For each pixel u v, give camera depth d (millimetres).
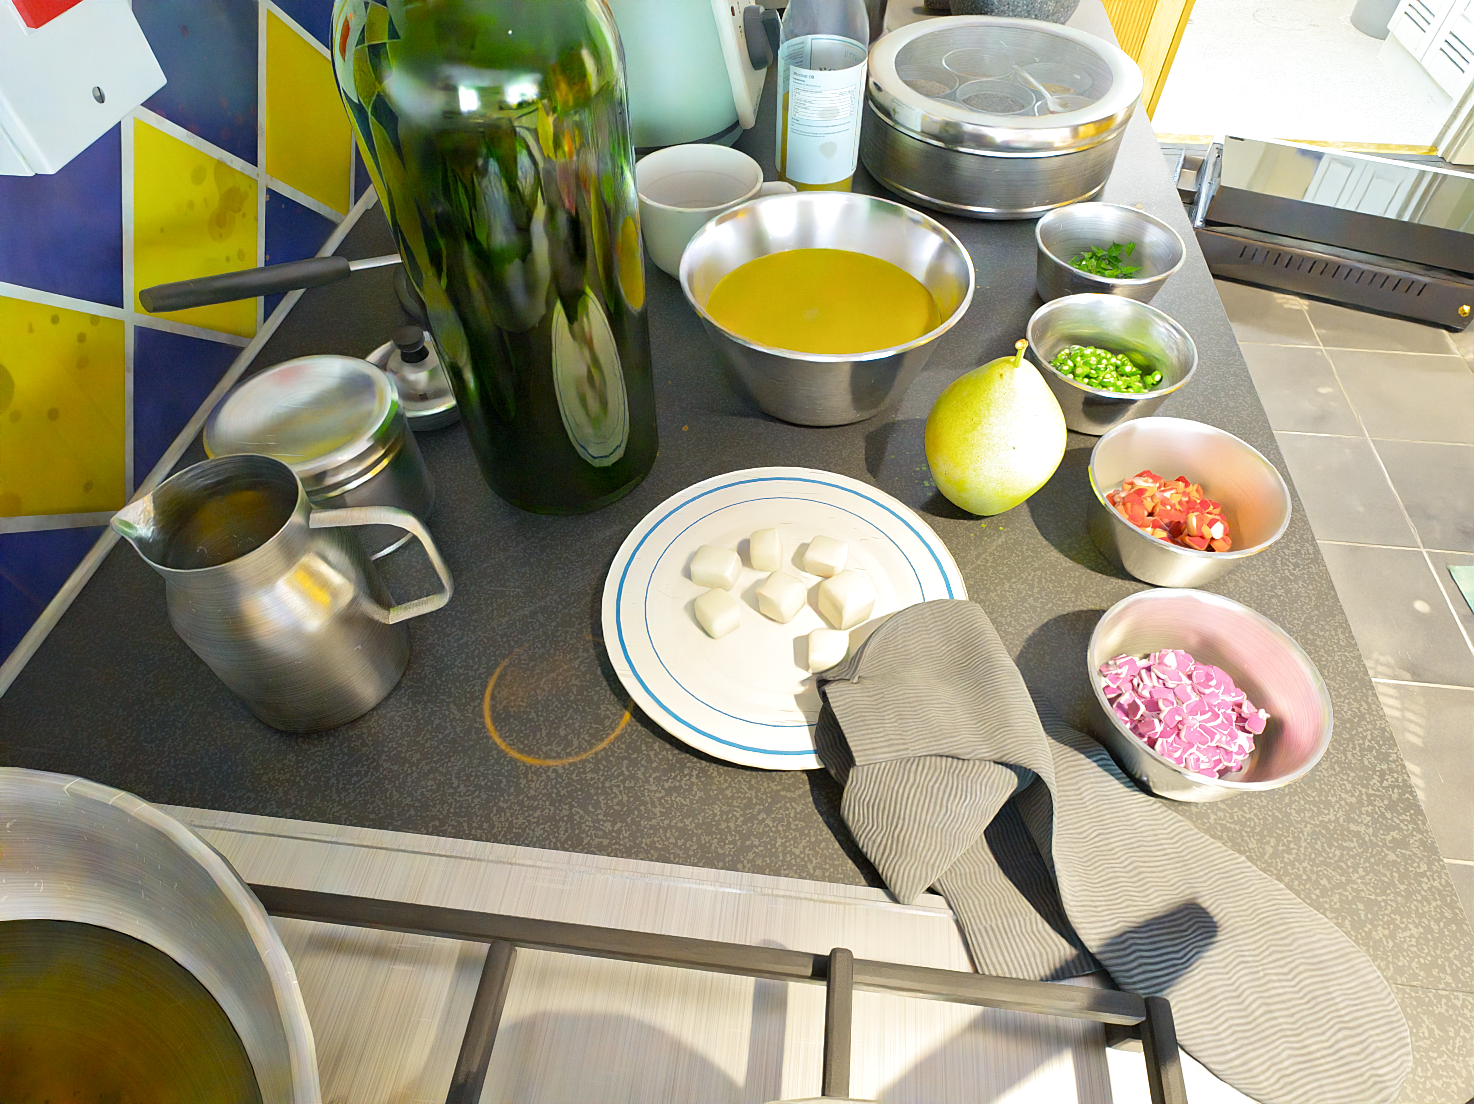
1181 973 292
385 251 600
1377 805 342
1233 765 338
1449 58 2592
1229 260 2092
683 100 599
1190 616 367
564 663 387
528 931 278
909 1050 284
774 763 342
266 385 403
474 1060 255
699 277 484
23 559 386
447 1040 287
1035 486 403
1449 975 303
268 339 538
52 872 238
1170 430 430
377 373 406
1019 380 379
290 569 311
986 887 316
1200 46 3039
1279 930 304
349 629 337
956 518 440
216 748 362
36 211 377
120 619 404
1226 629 363
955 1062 282
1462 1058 287
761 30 622
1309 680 337
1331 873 326
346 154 610
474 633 397
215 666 326
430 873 322
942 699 340
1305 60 2959
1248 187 1999
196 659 389
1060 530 434
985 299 559
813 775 352
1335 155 2225
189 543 337
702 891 317
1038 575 416
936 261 490
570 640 395
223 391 501
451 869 323
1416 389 1875
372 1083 280
